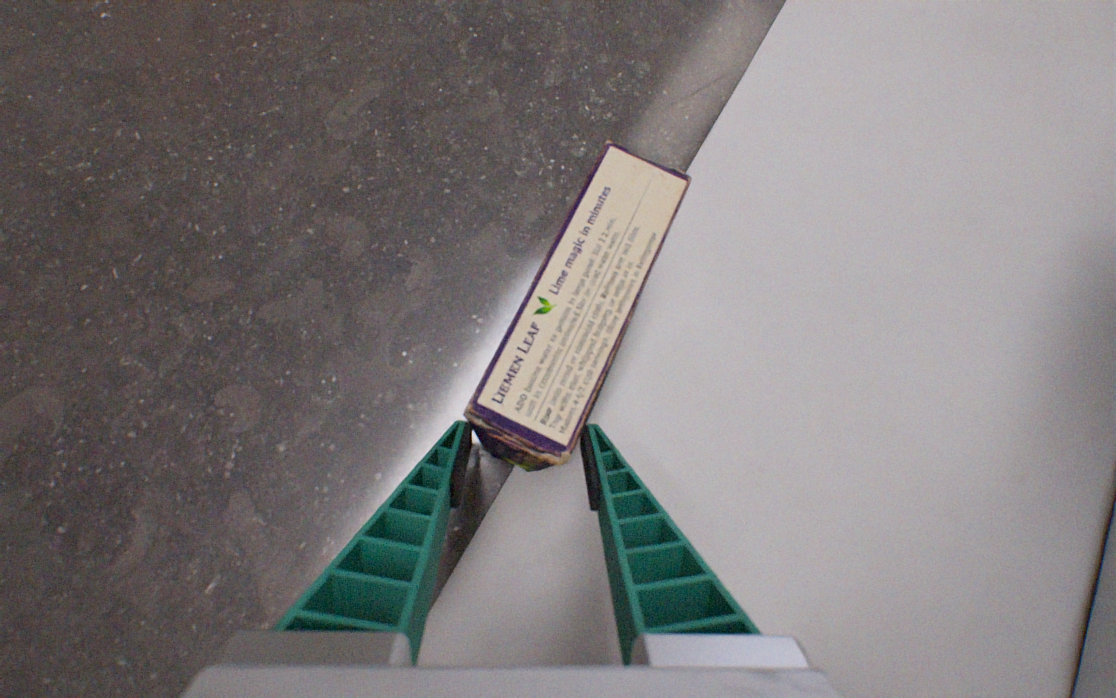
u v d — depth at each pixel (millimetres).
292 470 180
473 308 202
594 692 57
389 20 233
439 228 209
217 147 209
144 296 191
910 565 196
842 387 212
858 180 239
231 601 168
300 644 76
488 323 201
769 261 224
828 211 233
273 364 189
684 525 191
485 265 207
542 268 131
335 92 221
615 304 130
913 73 260
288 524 176
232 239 200
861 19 266
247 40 223
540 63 236
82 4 220
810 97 249
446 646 173
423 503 120
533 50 237
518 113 227
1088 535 206
